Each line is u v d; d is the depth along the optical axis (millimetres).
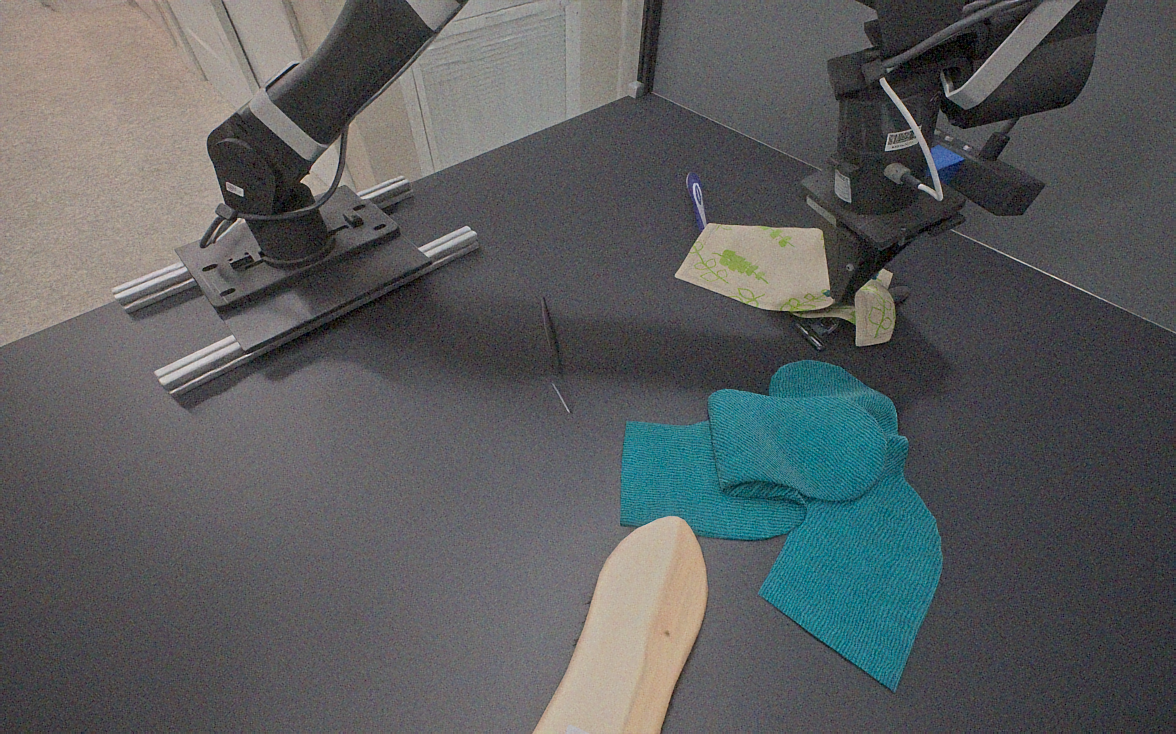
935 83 335
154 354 491
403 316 530
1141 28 454
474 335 516
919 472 431
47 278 1669
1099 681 338
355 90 376
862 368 501
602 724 281
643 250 606
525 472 422
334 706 319
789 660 341
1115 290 560
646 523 394
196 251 545
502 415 457
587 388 478
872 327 506
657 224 639
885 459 409
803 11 642
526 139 762
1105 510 414
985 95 326
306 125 400
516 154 735
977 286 580
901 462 417
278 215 472
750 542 390
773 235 613
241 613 351
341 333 513
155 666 330
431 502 404
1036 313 555
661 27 796
